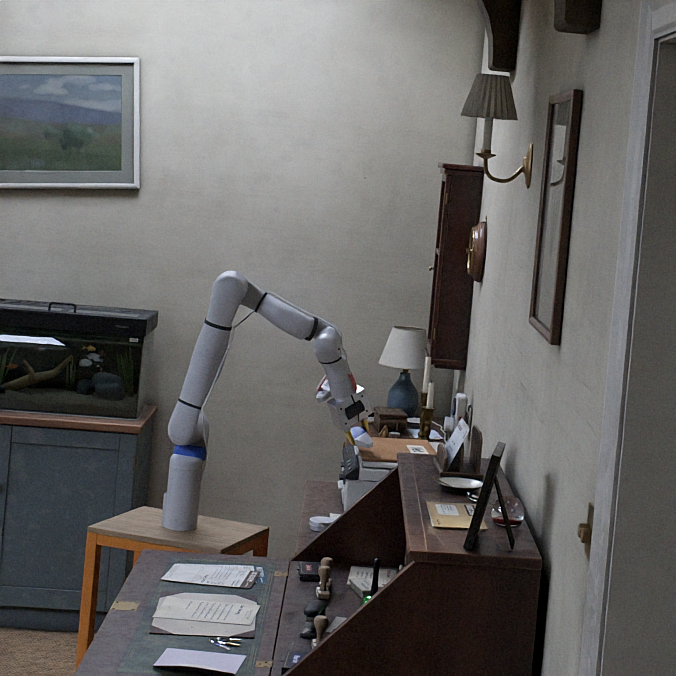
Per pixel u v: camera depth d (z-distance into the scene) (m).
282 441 5.949
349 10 5.939
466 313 5.434
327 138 5.941
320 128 5.938
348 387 4.403
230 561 3.788
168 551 3.830
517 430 3.722
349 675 2.926
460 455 3.656
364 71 5.949
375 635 2.929
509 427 3.900
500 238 4.593
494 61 4.606
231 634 3.218
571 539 2.750
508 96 3.906
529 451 3.456
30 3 5.828
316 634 3.255
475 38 5.986
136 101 5.850
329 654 2.921
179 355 5.906
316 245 5.945
